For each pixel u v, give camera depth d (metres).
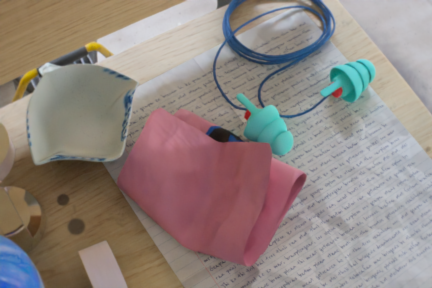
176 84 0.540
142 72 0.544
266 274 0.473
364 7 1.749
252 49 0.559
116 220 0.486
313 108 0.529
